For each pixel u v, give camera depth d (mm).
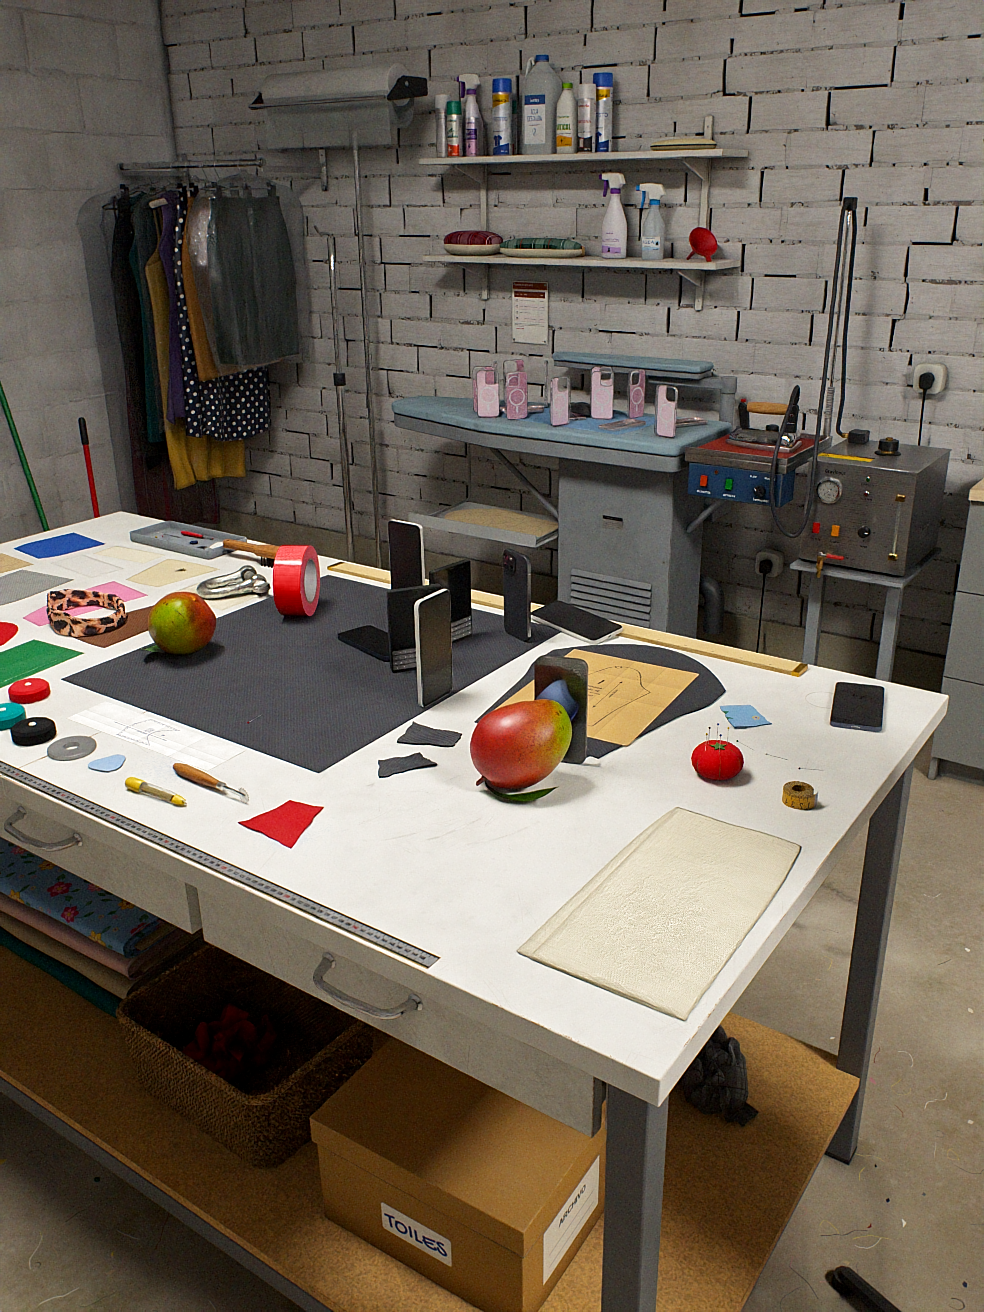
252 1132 1698
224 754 1526
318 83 3879
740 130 3427
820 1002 2375
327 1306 1544
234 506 5339
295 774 1473
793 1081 1899
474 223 4074
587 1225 1608
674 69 3480
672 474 3395
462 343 4276
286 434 4982
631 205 3731
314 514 5044
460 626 1891
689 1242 1611
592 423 3557
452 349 4313
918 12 3054
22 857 2215
